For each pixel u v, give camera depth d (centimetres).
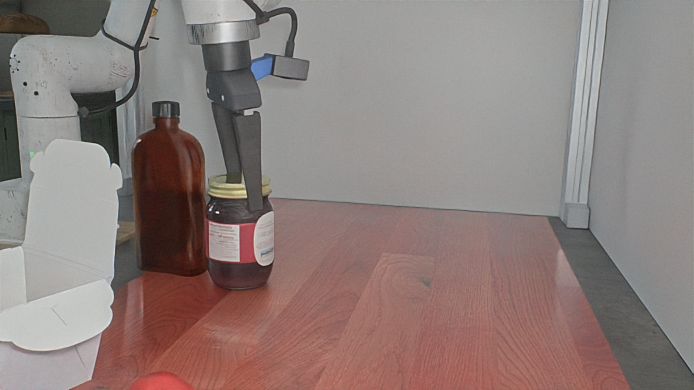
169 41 120.5
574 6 104.7
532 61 107.8
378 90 114.2
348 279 76.2
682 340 57.7
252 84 64.1
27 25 284.7
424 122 113.7
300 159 119.9
